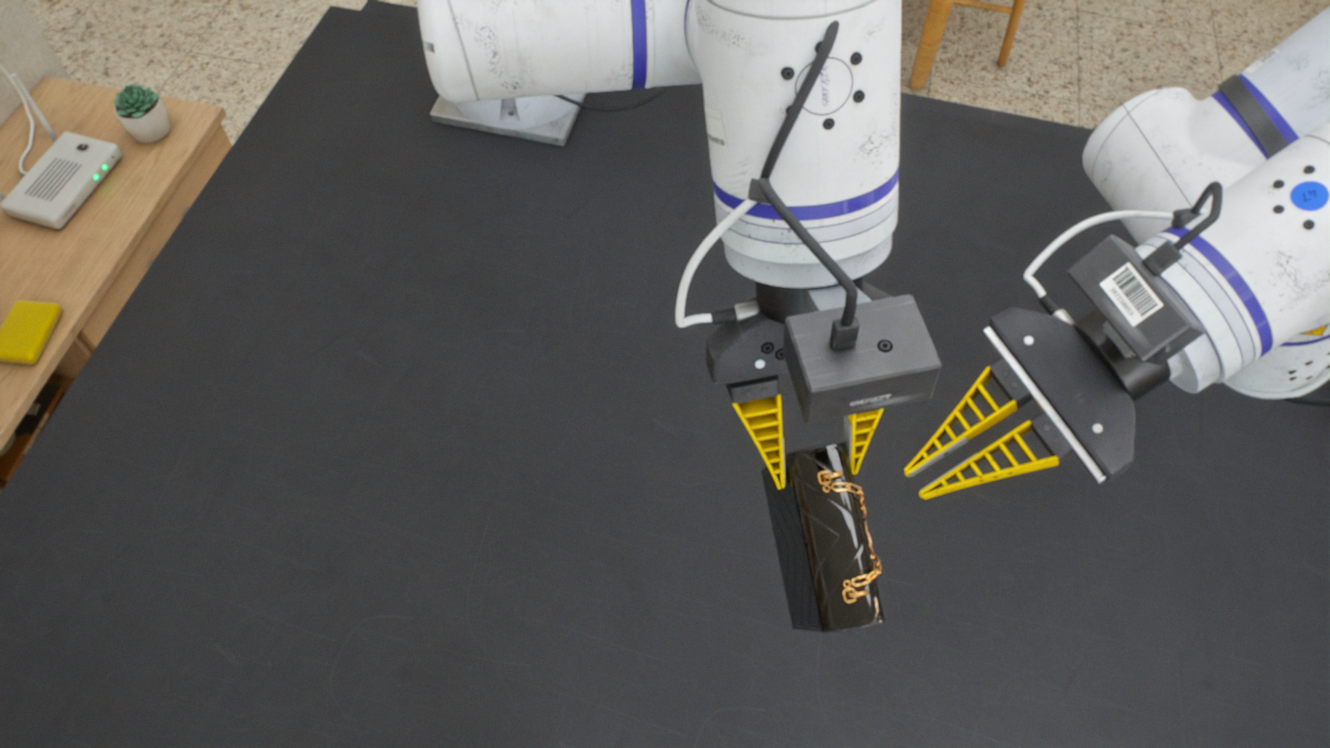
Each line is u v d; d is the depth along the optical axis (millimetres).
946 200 1237
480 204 1225
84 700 886
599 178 1251
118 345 1104
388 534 982
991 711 891
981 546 981
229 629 926
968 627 935
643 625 934
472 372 1089
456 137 1290
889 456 1036
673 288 1155
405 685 900
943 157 1279
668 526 990
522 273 1166
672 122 1309
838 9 416
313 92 1337
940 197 1240
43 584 947
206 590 947
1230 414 1067
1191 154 700
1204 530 991
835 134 450
